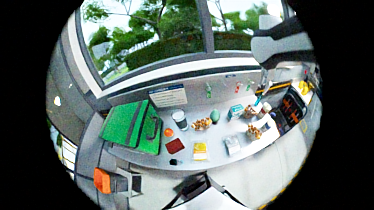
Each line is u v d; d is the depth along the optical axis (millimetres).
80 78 307
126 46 3993
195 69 372
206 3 207
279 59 54
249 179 399
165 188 577
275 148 498
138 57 3944
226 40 3358
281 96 577
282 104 466
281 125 415
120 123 278
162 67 475
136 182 604
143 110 314
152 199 396
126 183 389
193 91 434
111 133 239
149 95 444
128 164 823
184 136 386
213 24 23601
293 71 275
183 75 414
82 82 343
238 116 360
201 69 373
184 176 716
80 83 340
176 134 402
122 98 453
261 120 316
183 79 385
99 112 654
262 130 268
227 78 378
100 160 391
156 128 312
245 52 394
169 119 485
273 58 67
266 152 559
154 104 498
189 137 376
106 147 594
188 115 481
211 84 405
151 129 329
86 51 266
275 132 220
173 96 452
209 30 323
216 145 314
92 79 429
